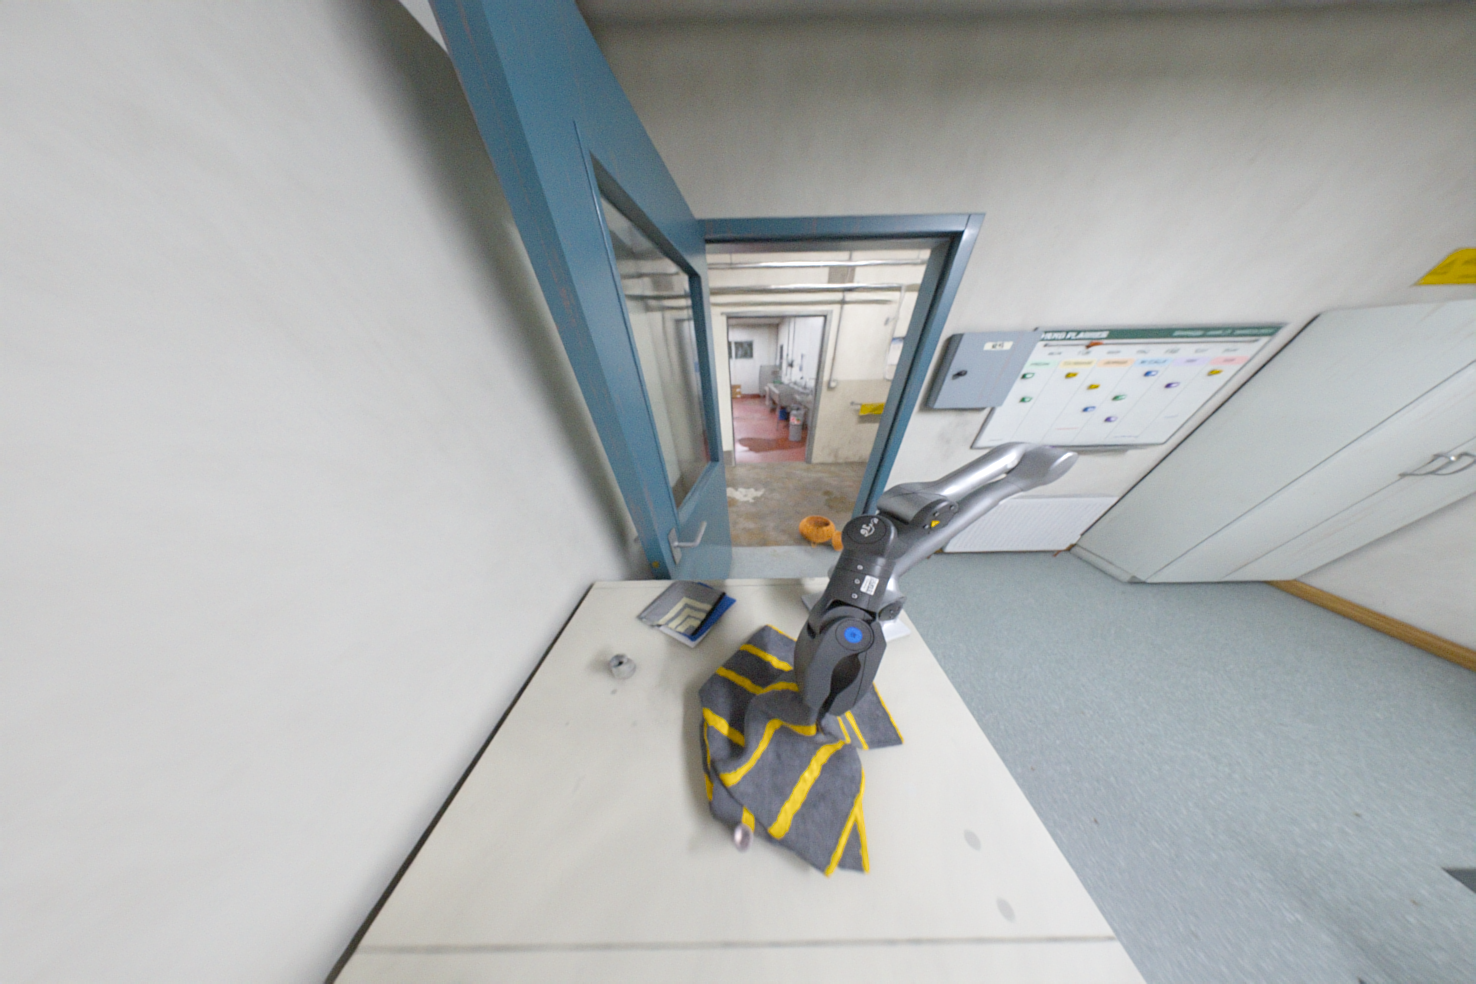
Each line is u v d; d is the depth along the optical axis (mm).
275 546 209
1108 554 1736
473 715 352
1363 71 742
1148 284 1026
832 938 230
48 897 138
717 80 740
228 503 190
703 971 219
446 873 263
